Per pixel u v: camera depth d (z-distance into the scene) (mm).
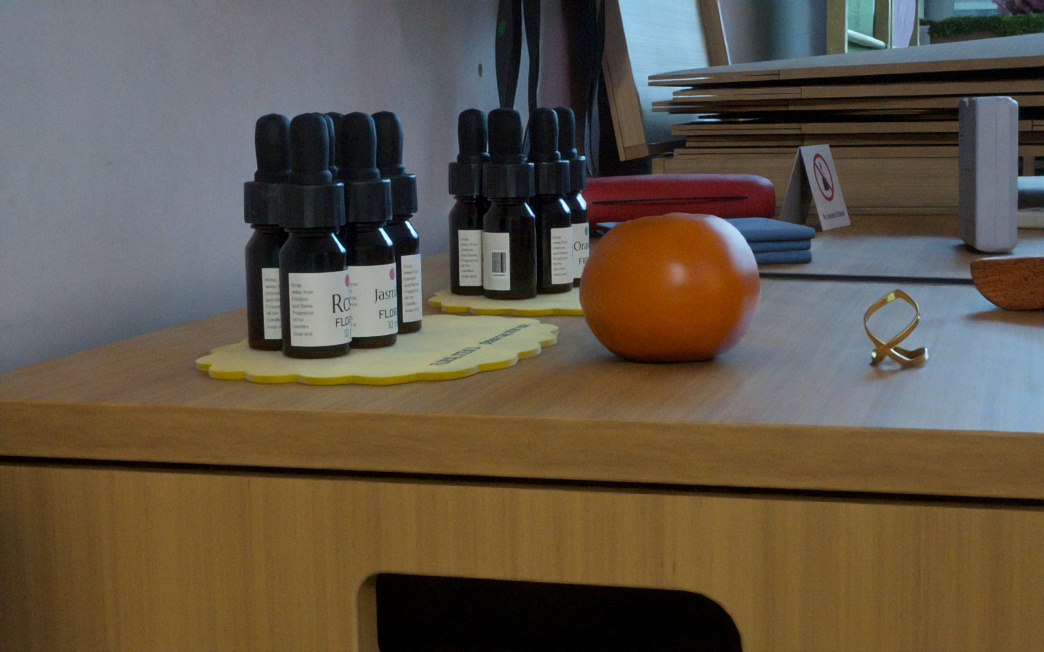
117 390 585
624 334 611
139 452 560
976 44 1404
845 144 1400
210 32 821
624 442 516
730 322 609
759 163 1401
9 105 660
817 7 3156
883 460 496
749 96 1364
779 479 505
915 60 1344
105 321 733
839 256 1029
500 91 1069
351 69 992
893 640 502
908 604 499
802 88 1352
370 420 537
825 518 503
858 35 2464
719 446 508
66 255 702
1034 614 490
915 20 3676
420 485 535
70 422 565
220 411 550
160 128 775
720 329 608
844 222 1263
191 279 807
